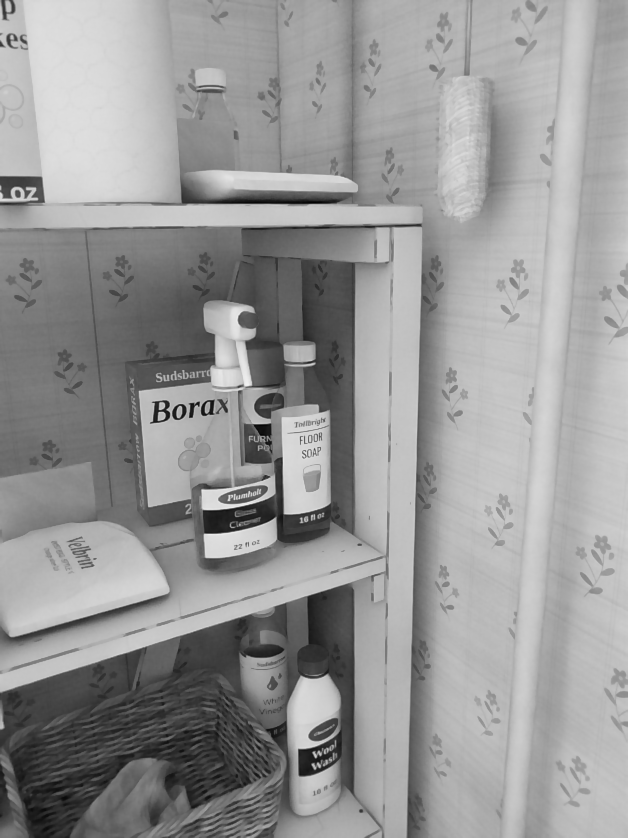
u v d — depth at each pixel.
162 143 0.548
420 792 0.903
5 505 0.733
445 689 0.824
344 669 1.032
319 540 0.782
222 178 0.584
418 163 0.730
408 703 0.812
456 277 0.706
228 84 0.914
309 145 0.906
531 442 0.573
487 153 0.598
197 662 1.086
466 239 0.686
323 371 0.959
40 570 0.659
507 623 0.715
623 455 0.568
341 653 1.032
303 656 0.820
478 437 0.712
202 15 0.878
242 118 0.934
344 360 0.909
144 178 0.540
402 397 0.707
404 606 0.774
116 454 0.946
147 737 0.939
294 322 0.894
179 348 0.959
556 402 0.554
